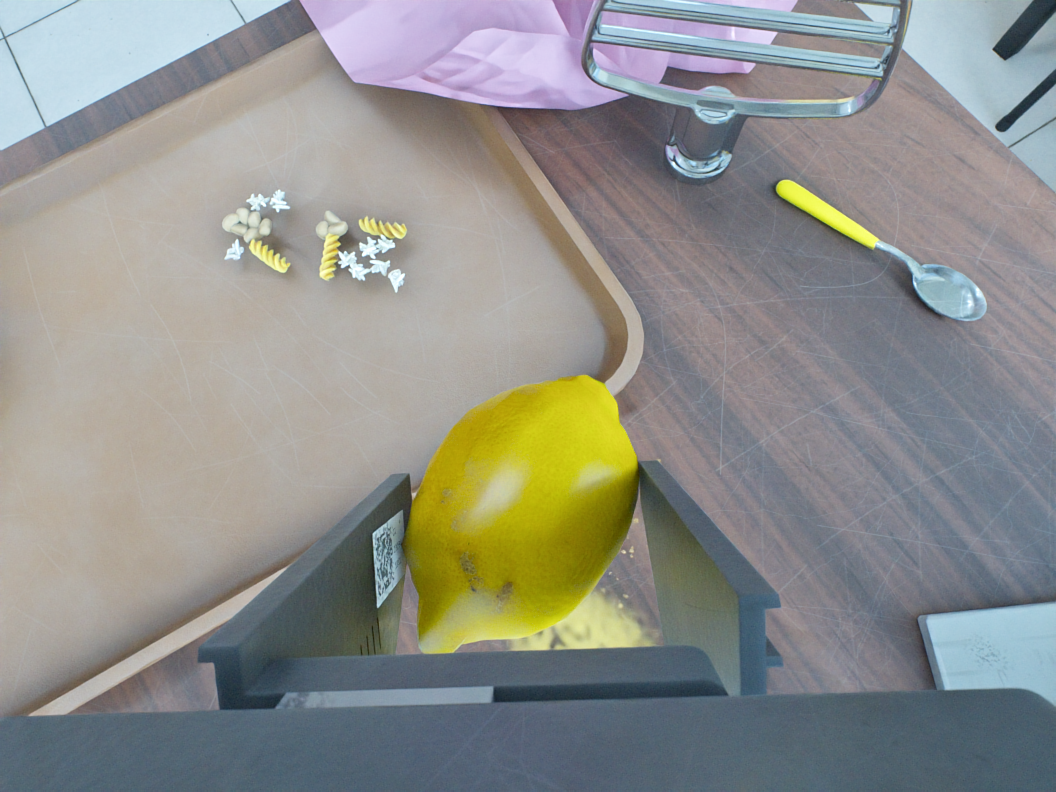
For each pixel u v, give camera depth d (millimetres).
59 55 1407
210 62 400
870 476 299
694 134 323
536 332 328
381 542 115
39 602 306
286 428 323
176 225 363
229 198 366
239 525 310
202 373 335
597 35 286
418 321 335
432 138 368
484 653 68
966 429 303
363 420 321
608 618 289
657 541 119
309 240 354
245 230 344
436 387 324
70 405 335
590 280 323
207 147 377
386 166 364
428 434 317
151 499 317
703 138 322
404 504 135
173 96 395
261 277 349
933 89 358
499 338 329
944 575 285
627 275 338
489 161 360
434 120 371
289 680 65
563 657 66
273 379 331
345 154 369
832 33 257
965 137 348
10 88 1389
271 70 373
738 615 67
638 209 349
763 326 325
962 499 294
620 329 312
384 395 324
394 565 123
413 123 372
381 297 340
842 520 295
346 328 337
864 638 280
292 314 341
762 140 356
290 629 75
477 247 345
